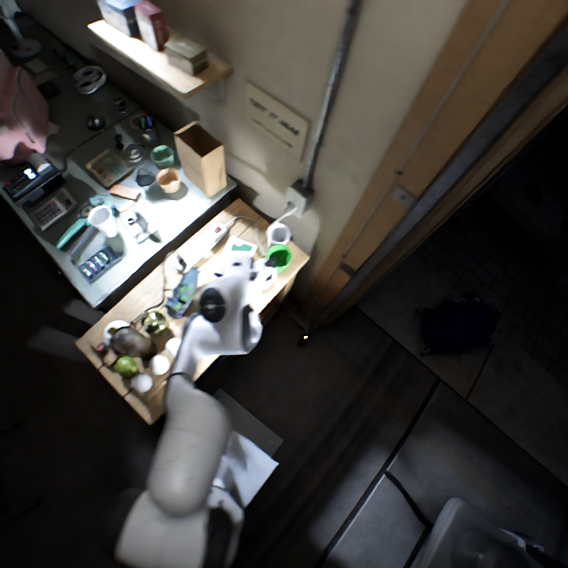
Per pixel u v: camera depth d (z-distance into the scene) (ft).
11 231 5.772
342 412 5.464
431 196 1.761
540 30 1.086
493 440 5.603
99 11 3.272
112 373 2.999
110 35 2.543
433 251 7.111
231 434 3.520
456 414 5.718
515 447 5.601
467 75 1.394
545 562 4.095
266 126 2.839
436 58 1.485
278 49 2.116
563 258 7.773
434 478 5.195
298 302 5.914
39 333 5.140
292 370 5.633
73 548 4.032
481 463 5.400
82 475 4.423
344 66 1.887
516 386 6.117
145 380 2.718
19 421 4.552
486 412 5.810
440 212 2.225
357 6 1.508
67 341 5.179
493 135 1.263
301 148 2.744
